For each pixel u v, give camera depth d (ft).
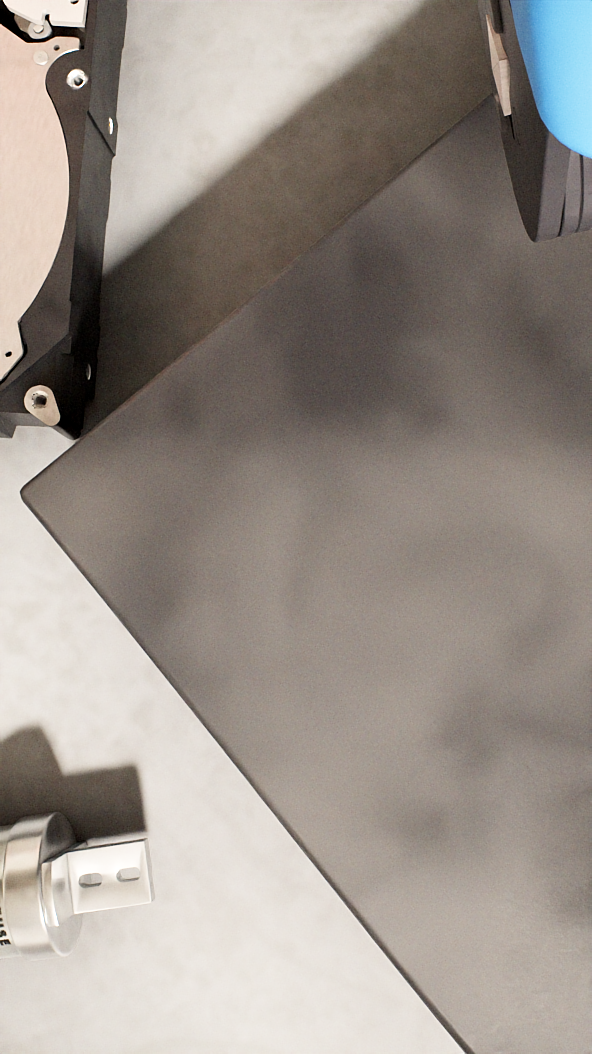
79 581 0.811
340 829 0.608
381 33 0.850
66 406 0.766
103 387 0.830
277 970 0.761
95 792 0.788
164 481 0.644
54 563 0.814
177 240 0.841
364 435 0.638
